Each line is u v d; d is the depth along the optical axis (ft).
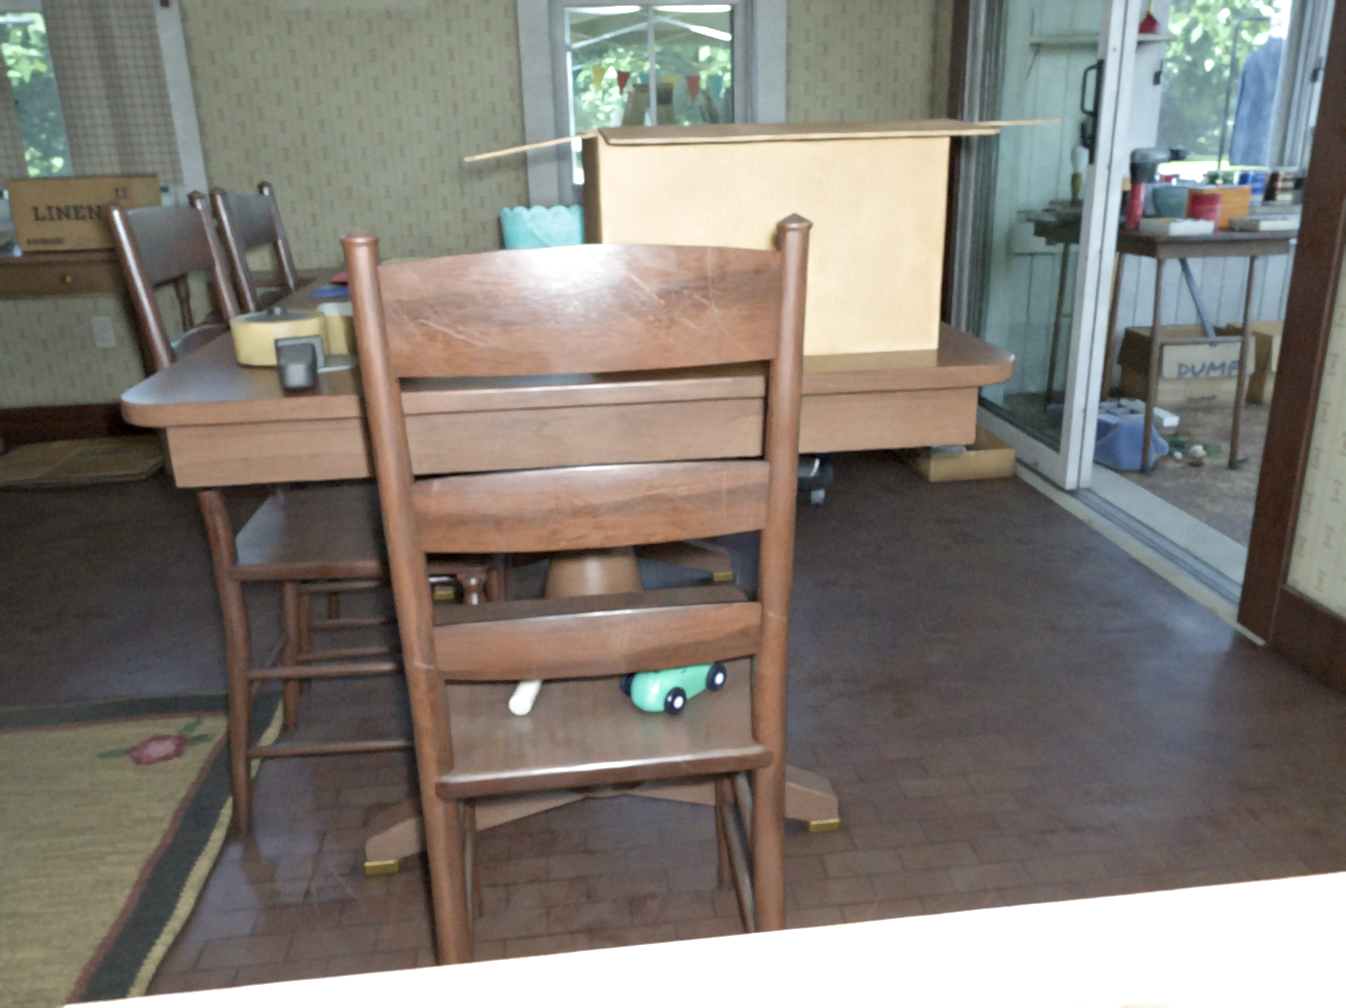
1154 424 12.407
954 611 7.811
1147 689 6.659
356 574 4.992
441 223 12.731
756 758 3.386
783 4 12.359
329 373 4.029
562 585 4.701
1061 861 5.107
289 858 5.259
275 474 3.886
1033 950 0.378
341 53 12.027
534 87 12.320
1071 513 9.762
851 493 10.450
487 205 12.729
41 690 6.969
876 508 10.013
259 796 5.769
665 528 2.991
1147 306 14.131
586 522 2.939
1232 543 8.861
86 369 12.771
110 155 11.828
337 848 5.325
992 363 3.935
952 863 5.111
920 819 5.445
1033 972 0.368
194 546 9.452
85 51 11.448
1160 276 10.323
